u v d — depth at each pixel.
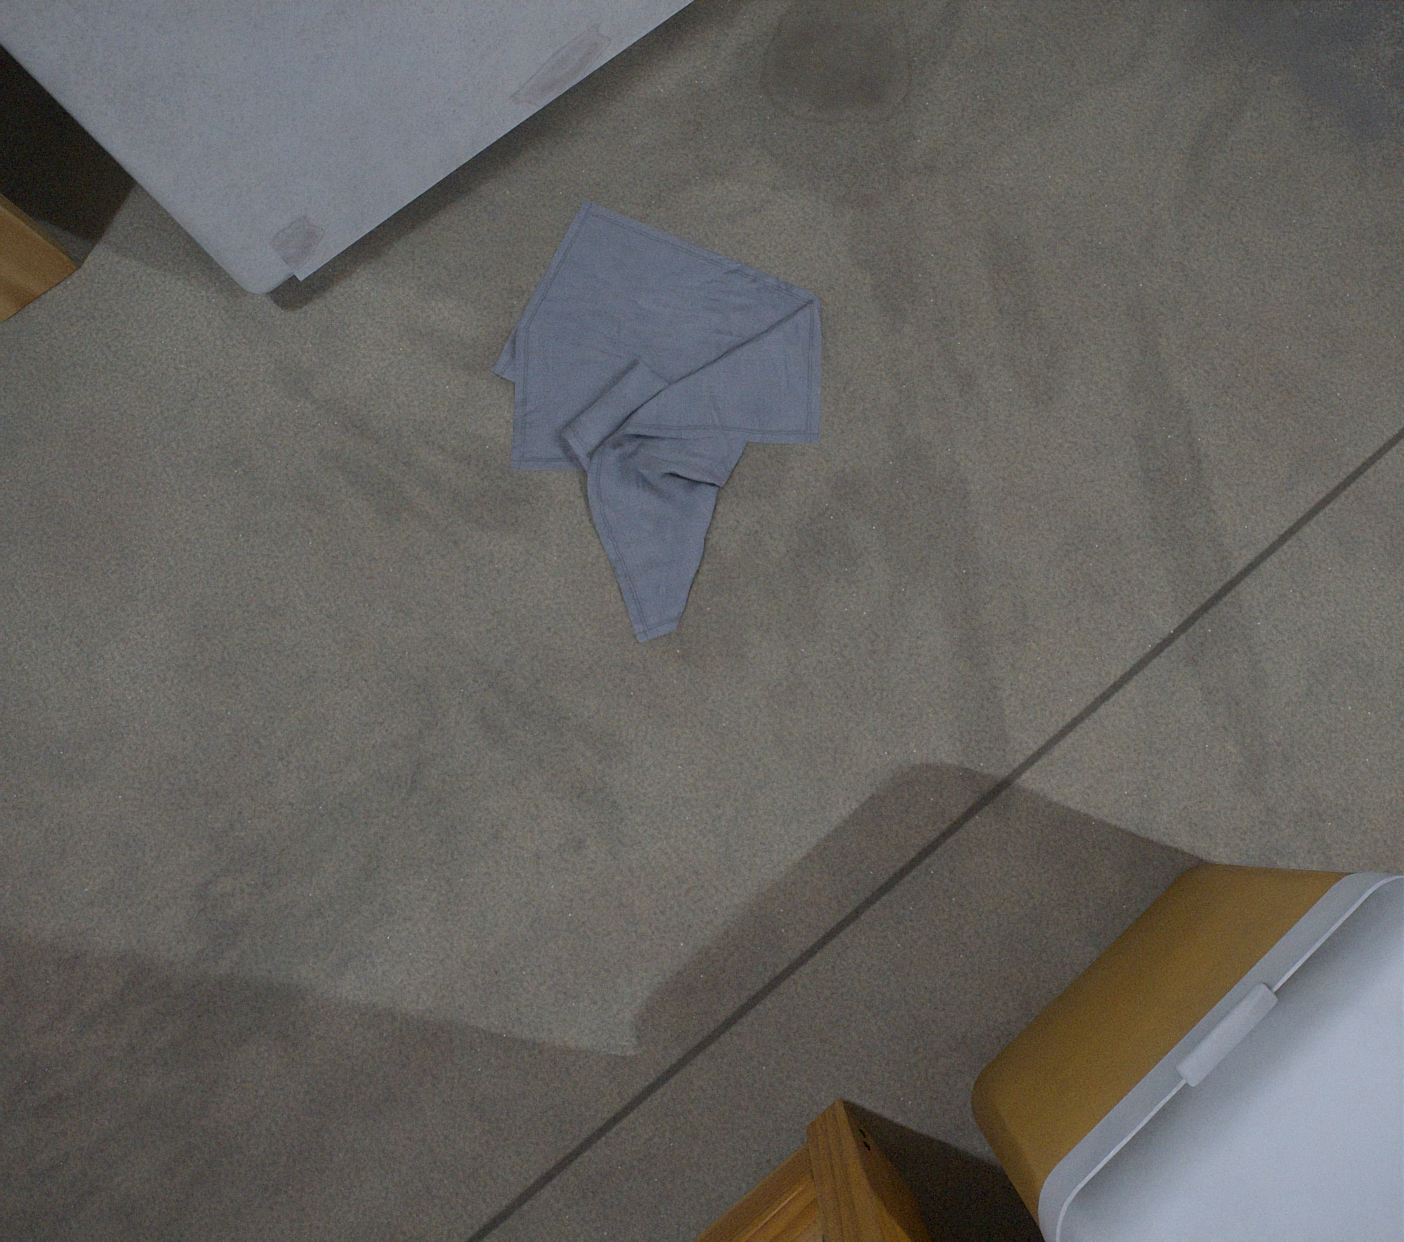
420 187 0.870
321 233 0.833
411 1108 0.762
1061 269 0.889
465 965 0.782
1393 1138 0.476
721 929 0.785
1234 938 0.624
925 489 0.852
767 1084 0.763
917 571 0.838
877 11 0.942
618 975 0.779
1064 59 0.931
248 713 0.821
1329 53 0.929
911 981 0.776
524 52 0.824
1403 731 0.809
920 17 0.941
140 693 0.825
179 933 0.788
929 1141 0.754
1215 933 0.651
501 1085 0.764
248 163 0.727
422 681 0.825
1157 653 0.823
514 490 0.855
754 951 0.782
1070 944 0.780
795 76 0.930
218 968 0.783
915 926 0.784
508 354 0.876
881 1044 0.767
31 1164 0.756
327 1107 0.762
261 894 0.793
